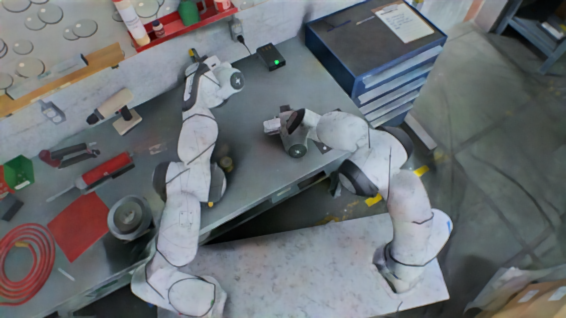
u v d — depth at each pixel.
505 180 2.148
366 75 1.410
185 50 1.347
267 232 2.055
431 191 2.137
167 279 0.827
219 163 1.293
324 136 0.852
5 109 0.979
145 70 1.321
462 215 2.048
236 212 1.203
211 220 1.182
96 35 1.054
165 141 1.353
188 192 0.829
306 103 1.416
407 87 1.721
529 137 2.304
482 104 2.462
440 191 2.134
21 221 1.204
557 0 2.758
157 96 1.473
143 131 1.383
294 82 1.475
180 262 0.799
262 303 1.139
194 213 0.801
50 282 1.087
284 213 2.110
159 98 1.467
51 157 1.211
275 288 1.162
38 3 0.859
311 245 1.231
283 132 1.168
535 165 2.191
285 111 1.225
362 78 1.414
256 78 1.496
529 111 2.418
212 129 0.914
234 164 1.288
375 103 1.677
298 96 1.436
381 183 0.737
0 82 0.979
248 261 1.212
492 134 2.328
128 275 1.724
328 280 1.167
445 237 0.861
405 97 1.844
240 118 1.392
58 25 0.949
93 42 1.069
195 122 0.893
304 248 1.227
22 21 0.872
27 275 1.080
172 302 0.803
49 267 1.101
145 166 1.300
